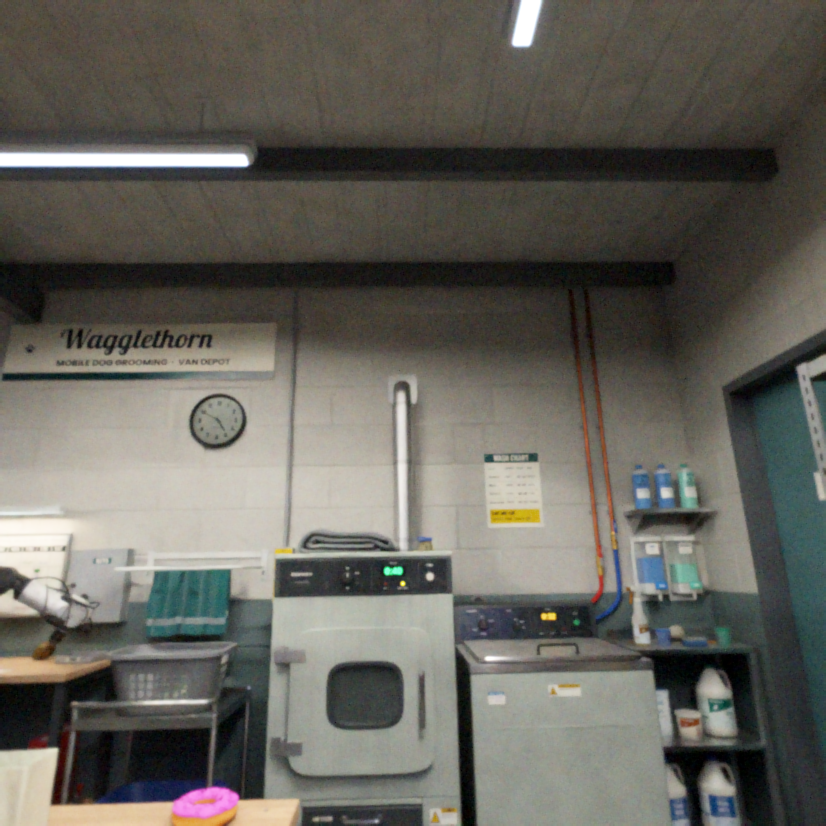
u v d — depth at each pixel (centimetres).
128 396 307.8
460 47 187.2
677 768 246.2
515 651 220.4
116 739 262.1
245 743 255.1
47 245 296.5
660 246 306.7
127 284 312.8
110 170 224.7
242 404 308.1
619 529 294.4
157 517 290.3
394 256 311.8
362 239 295.2
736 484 264.1
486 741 199.0
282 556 214.4
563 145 231.7
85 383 309.2
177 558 284.0
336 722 195.7
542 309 328.3
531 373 317.2
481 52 189.2
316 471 298.9
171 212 270.3
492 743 198.9
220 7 172.5
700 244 293.1
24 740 261.1
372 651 202.6
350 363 316.2
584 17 177.7
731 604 269.1
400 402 299.2
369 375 314.5
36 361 310.7
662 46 188.2
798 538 237.6
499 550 290.0
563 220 282.1
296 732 194.8
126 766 251.4
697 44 187.7
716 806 238.5
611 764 198.0
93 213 270.9
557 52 189.8
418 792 194.2
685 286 308.6
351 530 290.9
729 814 236.6
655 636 277.0
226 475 297.2
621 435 308.4
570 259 318.1
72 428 302.4
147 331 317.2
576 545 291.6
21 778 74.9
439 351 319.5
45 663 248.9
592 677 205.6
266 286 317.8
